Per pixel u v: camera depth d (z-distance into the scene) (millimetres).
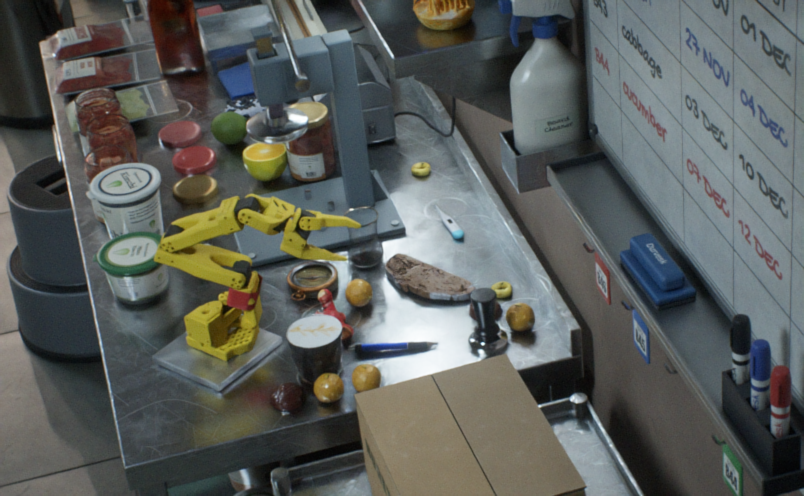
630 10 2026
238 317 2708
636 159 2135
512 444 2195
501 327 2692
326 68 2829
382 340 2695
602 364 2595
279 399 2574
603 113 2228
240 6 3770
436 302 2766
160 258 2635
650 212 2117
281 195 3070
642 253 2007
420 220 2975
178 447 2528
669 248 2077
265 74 2806
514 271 2816
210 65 3553
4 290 4522
